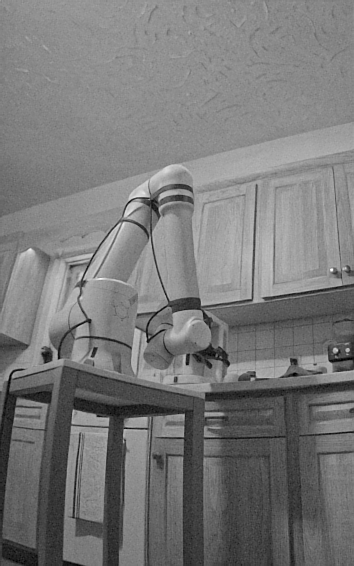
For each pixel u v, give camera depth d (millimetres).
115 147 3010
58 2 1966
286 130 3014
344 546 1185
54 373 762
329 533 1221
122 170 3237
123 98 2627
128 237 1380
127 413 1126
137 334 2502
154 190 1507
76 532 1370
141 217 1455
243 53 2434
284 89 2697
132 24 2172
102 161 3124
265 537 1255
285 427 1459
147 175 3266
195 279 1404
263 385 1522
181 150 3106
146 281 2292
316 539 1215
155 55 2376
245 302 2090
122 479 1465
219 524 1305
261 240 2258
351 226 2148
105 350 977
